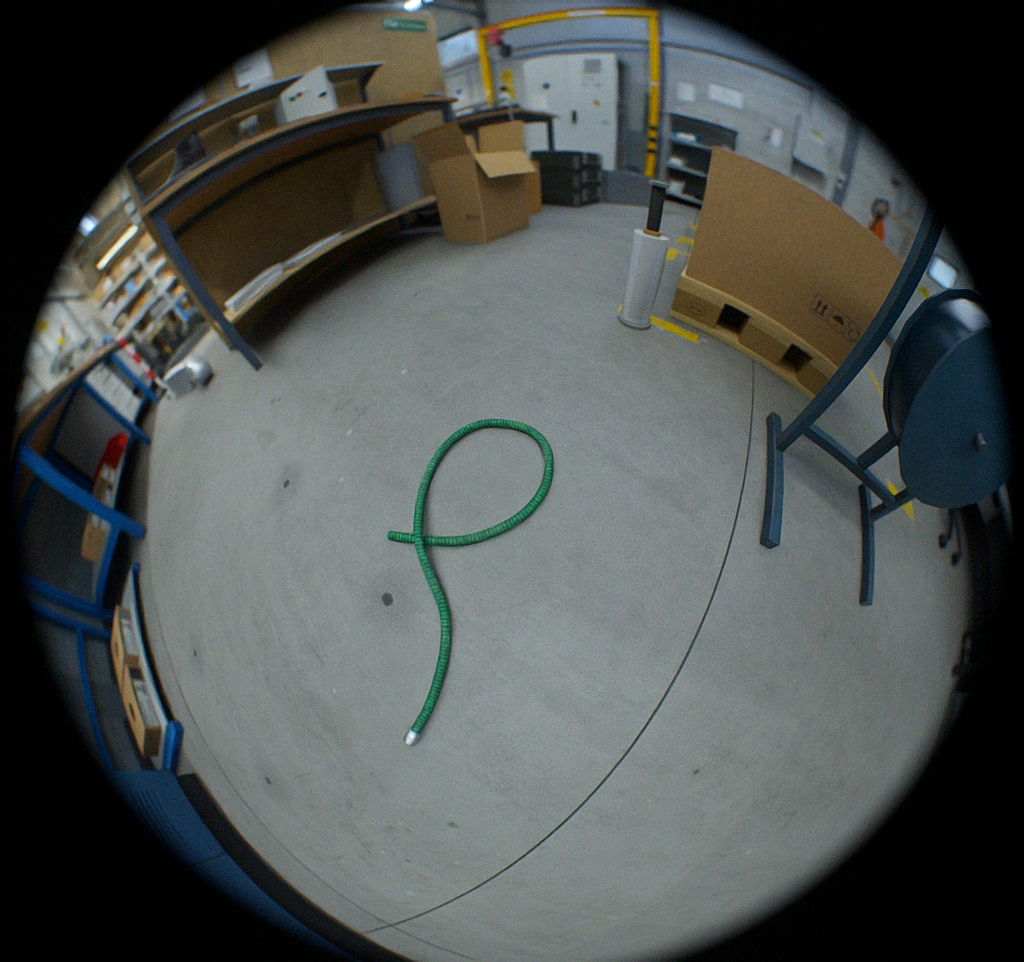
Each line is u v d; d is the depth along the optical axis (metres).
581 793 0.245
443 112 0.566
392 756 0.286
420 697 0.336
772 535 0.358
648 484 0.457
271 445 0.595
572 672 0.341
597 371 0.583
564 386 0.569
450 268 0.935
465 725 0.314
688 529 0.414
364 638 0.380
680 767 0.239
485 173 0.756
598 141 1.613
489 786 0.262
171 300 1.774
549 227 1.157
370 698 0.334
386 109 0.393
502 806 0.243
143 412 1.378
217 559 0.457
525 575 0.411
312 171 0.689
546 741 0.295
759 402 0.520
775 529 0.361
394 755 0.287
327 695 0.332
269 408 0.672
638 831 0.186
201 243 0.468
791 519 0.390
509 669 0.351
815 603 0.308
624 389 0.555
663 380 0.561
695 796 0.201
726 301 0.524
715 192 0.309
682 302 0.619
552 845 0.193
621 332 0.646
